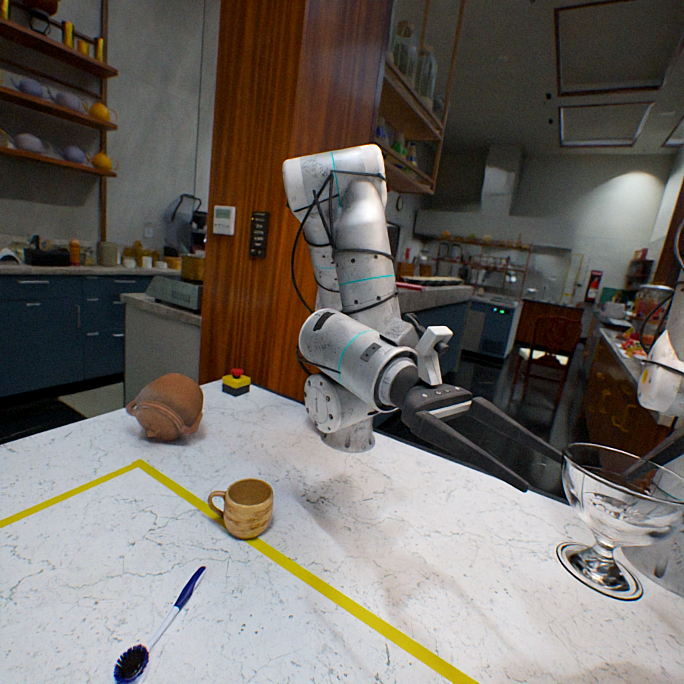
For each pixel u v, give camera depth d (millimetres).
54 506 682
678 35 4324
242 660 475
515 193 8984
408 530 747
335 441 1023
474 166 9661
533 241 8295
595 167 8352
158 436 934
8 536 606
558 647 546
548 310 6995
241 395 1281
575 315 6778
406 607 579
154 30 3360
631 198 8090
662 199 7796
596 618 602
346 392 599
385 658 500
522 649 536
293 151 1334
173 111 3681
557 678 502
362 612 561
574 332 6818
